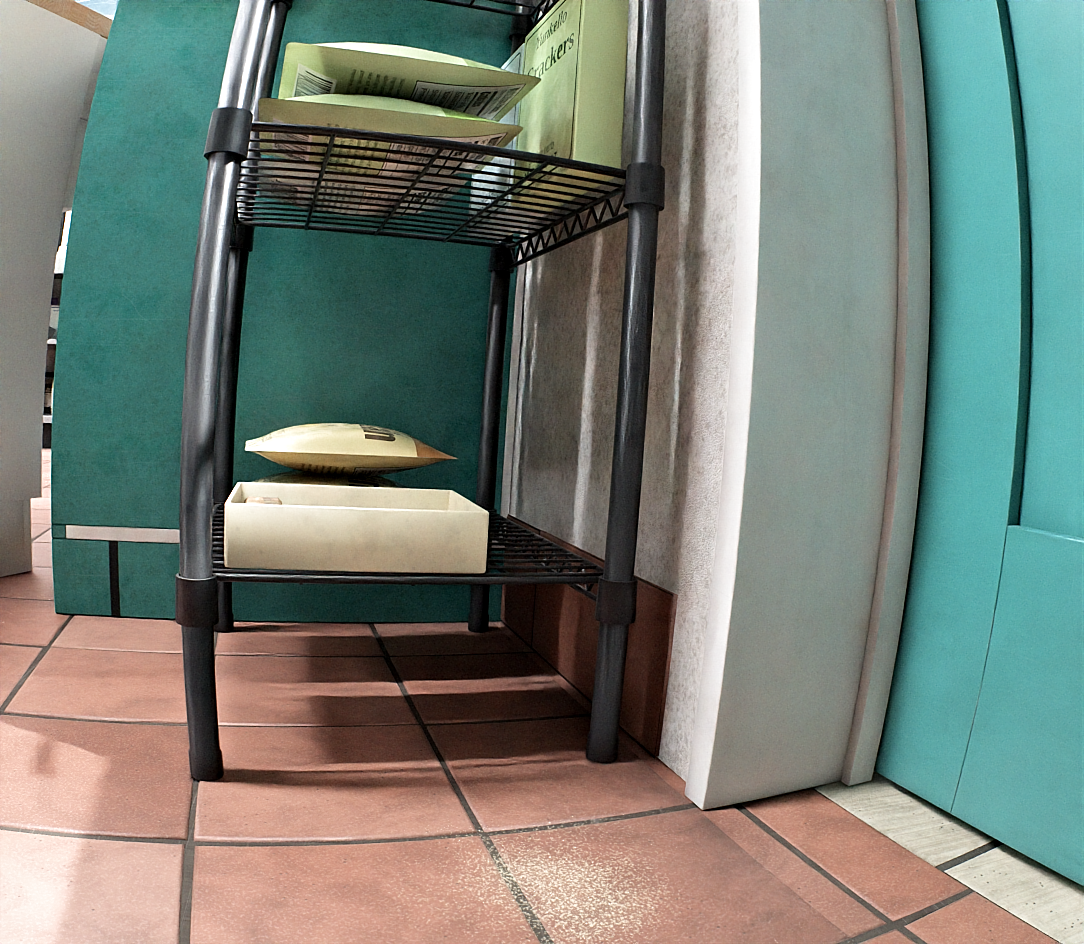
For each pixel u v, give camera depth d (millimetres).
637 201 617
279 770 583
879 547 605
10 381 993
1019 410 506
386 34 952
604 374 814
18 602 903
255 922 382
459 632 1035
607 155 648
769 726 586
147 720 633
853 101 557
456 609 1076
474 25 992
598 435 823
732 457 565
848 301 570
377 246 987
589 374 850
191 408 518
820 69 544
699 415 637
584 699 816
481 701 789
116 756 551
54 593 882
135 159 861
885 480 600
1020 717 482
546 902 443
